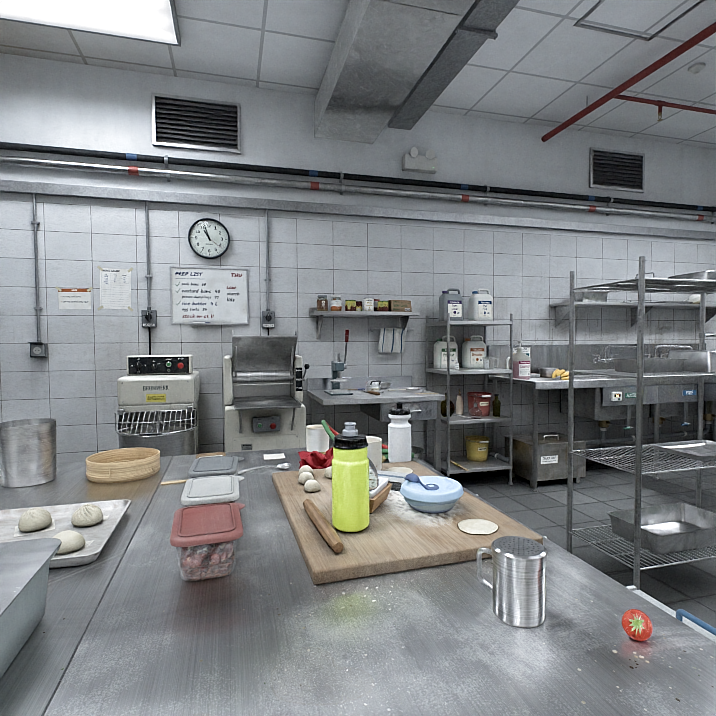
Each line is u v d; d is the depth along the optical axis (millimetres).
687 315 4905
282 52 3241
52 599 721
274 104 3724
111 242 3452
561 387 3697
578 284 4536
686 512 2551
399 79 2976
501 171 4274
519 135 4310
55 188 3302
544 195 4343
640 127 4415
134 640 620
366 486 906
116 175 3445
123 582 771
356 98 3205
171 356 3104
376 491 1016
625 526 2335
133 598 723
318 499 1096
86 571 809
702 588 2253
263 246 3741
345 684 537
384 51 2689
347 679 546
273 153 3735
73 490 1258
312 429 1621
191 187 3584
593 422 4640
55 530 979
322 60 3336
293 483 1222
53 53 3237
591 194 4539
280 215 3767
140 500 1174
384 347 3957
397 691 527
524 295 4384
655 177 4733
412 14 2387
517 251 4347
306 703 510
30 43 3128
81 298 3412
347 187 3831
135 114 3464
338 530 914
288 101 3752
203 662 577
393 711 498
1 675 545
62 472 1435
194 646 607
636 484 2029
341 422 3962
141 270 3512
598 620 658
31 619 624
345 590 742
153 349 3554
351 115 3445
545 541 919
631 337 4725
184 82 3544
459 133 4152
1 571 599
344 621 660
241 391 3522
